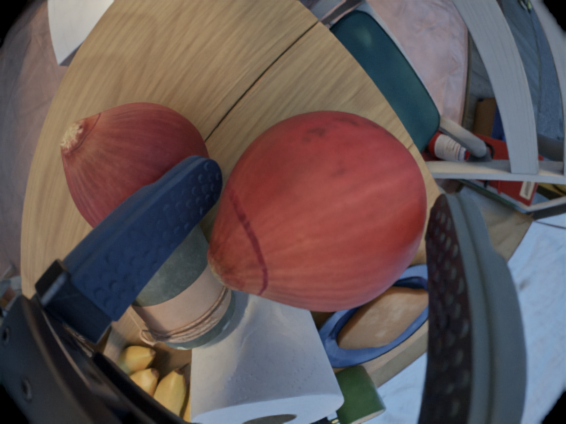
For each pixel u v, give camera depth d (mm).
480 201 878
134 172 68
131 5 81
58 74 481
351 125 56
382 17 666
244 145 140
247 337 136
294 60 122
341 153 50
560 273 285
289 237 51
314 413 129
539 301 320
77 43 138
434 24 695
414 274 217
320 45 120
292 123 60
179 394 159
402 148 59
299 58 122
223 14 100
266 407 102
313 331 166
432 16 674
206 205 76
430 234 55
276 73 124
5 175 527
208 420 103
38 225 120
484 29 131
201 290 115
